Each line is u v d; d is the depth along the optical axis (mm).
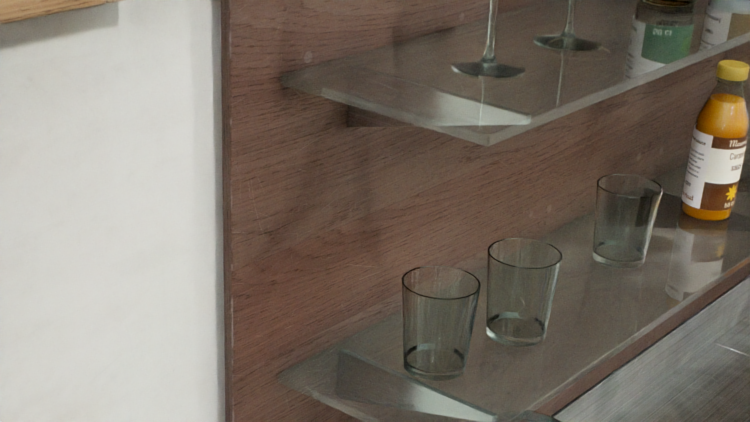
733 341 2277
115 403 1133
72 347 1067
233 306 1178
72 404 1091
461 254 1472
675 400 2079
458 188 1416
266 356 1245
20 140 951
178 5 1028
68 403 1087
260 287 1200
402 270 1384
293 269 1230
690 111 1844
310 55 1140
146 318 1126
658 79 1723
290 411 1310
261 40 1084
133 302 1106
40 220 993
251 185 1139
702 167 1649
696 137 1645
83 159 1005
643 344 2016
